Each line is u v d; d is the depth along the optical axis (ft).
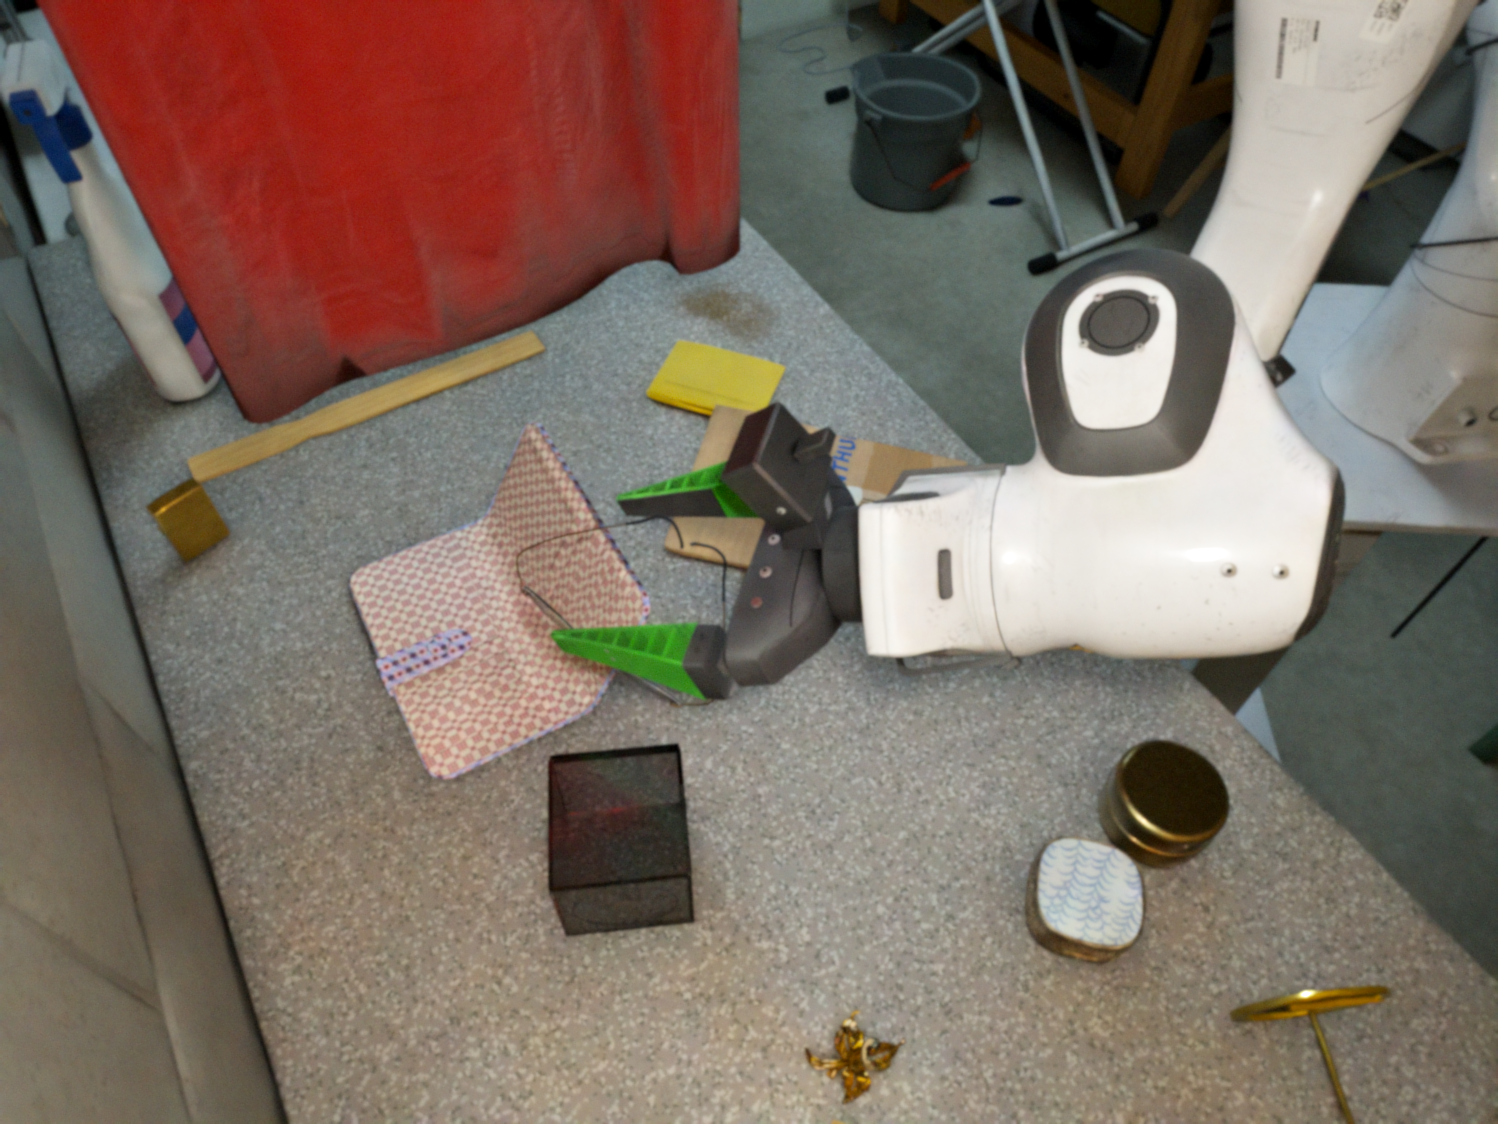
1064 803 2.187
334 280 1.794
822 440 1.519
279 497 2.661
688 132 1.903
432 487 2.689
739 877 2.082
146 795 1.950
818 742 2.265
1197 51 7.607
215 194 1.563
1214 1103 1.848
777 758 2.240
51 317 3.065
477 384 2.920
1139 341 1.405
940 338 7.504
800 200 8.498
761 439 1.518
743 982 1.960
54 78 2.296
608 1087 1.849
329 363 1.903
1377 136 1.640
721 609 2.472
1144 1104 1.845
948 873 2.093
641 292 3.172
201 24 1.420
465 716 2.258
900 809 2.174
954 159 8.213
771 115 9.266
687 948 1.997
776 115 9.268
